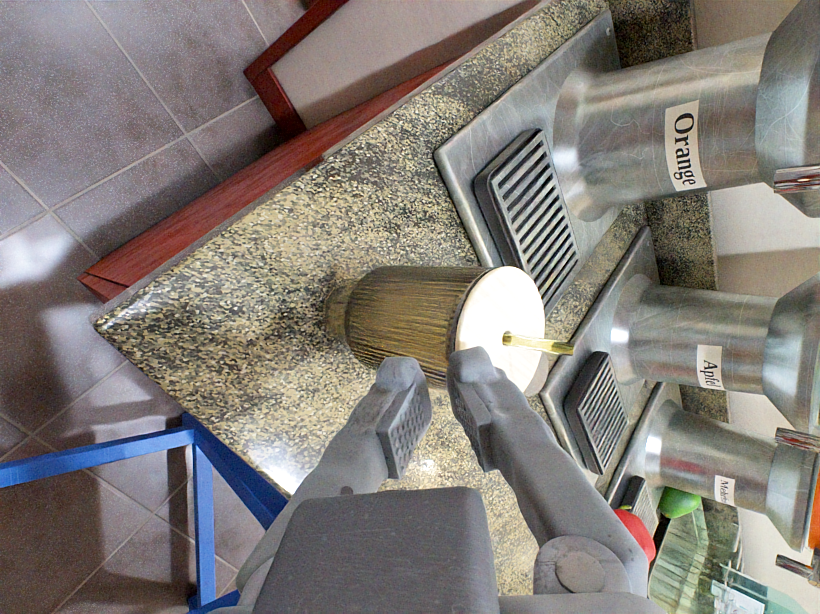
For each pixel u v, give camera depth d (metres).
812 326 0.413
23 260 0.831
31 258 0.839
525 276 0.197
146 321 0.212
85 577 0.957
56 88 0.837
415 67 0.755
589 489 0.103
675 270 0.665
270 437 0.264
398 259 0.318
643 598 0.067
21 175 0.817
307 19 0.815
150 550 1.041
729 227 0.610
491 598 0.050
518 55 0.388
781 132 0.302
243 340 0.246
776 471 0.600
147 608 1.051
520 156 0.353
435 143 0.331
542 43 0.411
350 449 0.133
